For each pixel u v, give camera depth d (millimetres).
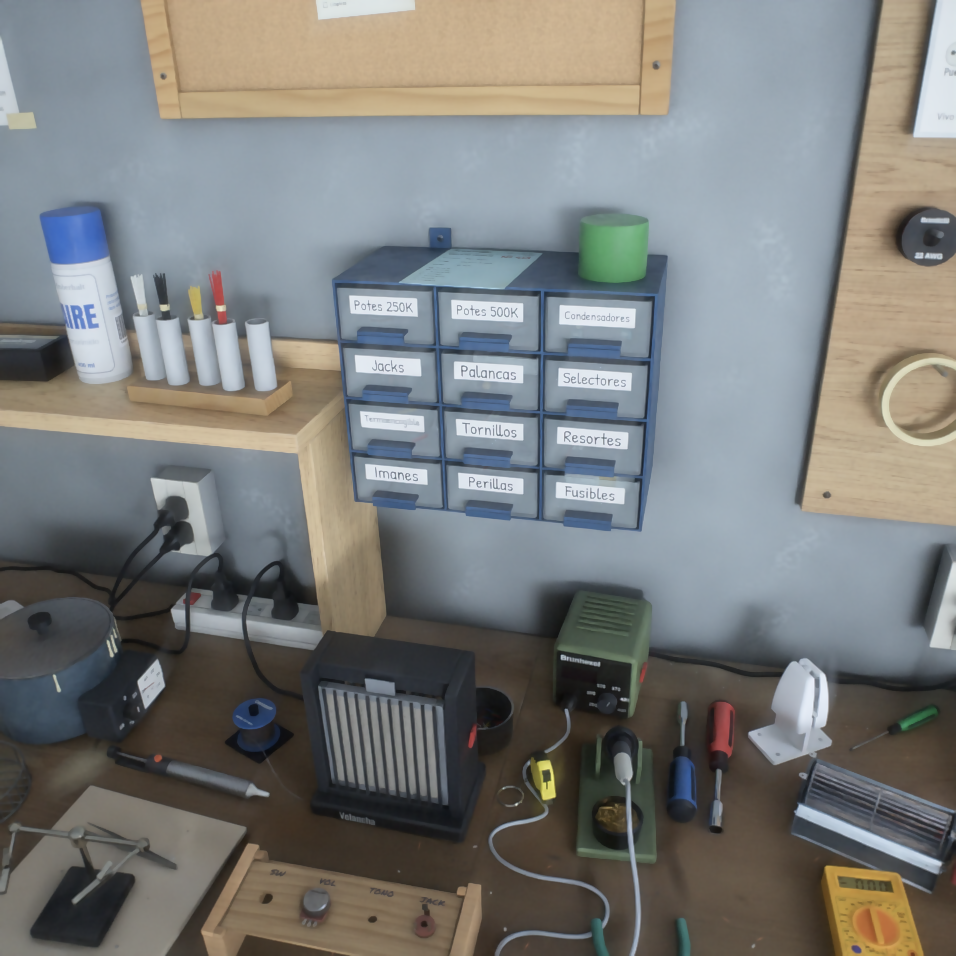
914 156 792
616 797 885
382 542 1177
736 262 895
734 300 913
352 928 748
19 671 970
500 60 852
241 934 782
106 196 1041
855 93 798
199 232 1032
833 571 1029
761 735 997
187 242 1042
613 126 864
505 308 818
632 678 993
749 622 1090
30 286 1129
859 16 769
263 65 911
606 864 853
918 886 815
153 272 1073
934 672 1057
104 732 1006
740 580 1066
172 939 783
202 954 776
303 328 1057
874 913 766
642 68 818
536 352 833
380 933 744
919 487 935
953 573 944
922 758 962
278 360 1069
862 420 917
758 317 915
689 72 825
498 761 978
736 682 1085
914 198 808
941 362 838
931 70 739
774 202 859
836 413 921
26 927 795
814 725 955
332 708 862
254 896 779
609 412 824
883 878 802
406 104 887
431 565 1174
